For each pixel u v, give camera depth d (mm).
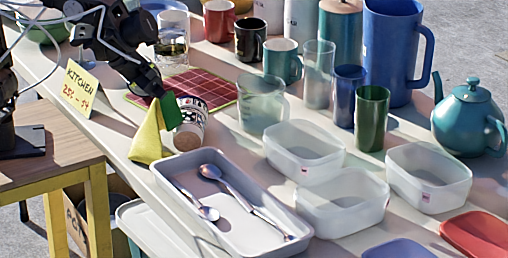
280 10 2562
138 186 1946
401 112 2206
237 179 1909
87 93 2170
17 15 2478
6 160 2004
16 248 2969
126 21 1808
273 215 1813
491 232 1765
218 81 2334
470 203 1870
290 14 2449
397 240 1739
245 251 1718
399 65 2163
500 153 1938
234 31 2428
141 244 2508
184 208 1827
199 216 1756
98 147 2092
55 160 2006
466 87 2004
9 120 2002
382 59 2159
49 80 2339
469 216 1811
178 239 2518
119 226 2599
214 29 2522
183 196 1811
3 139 2008
